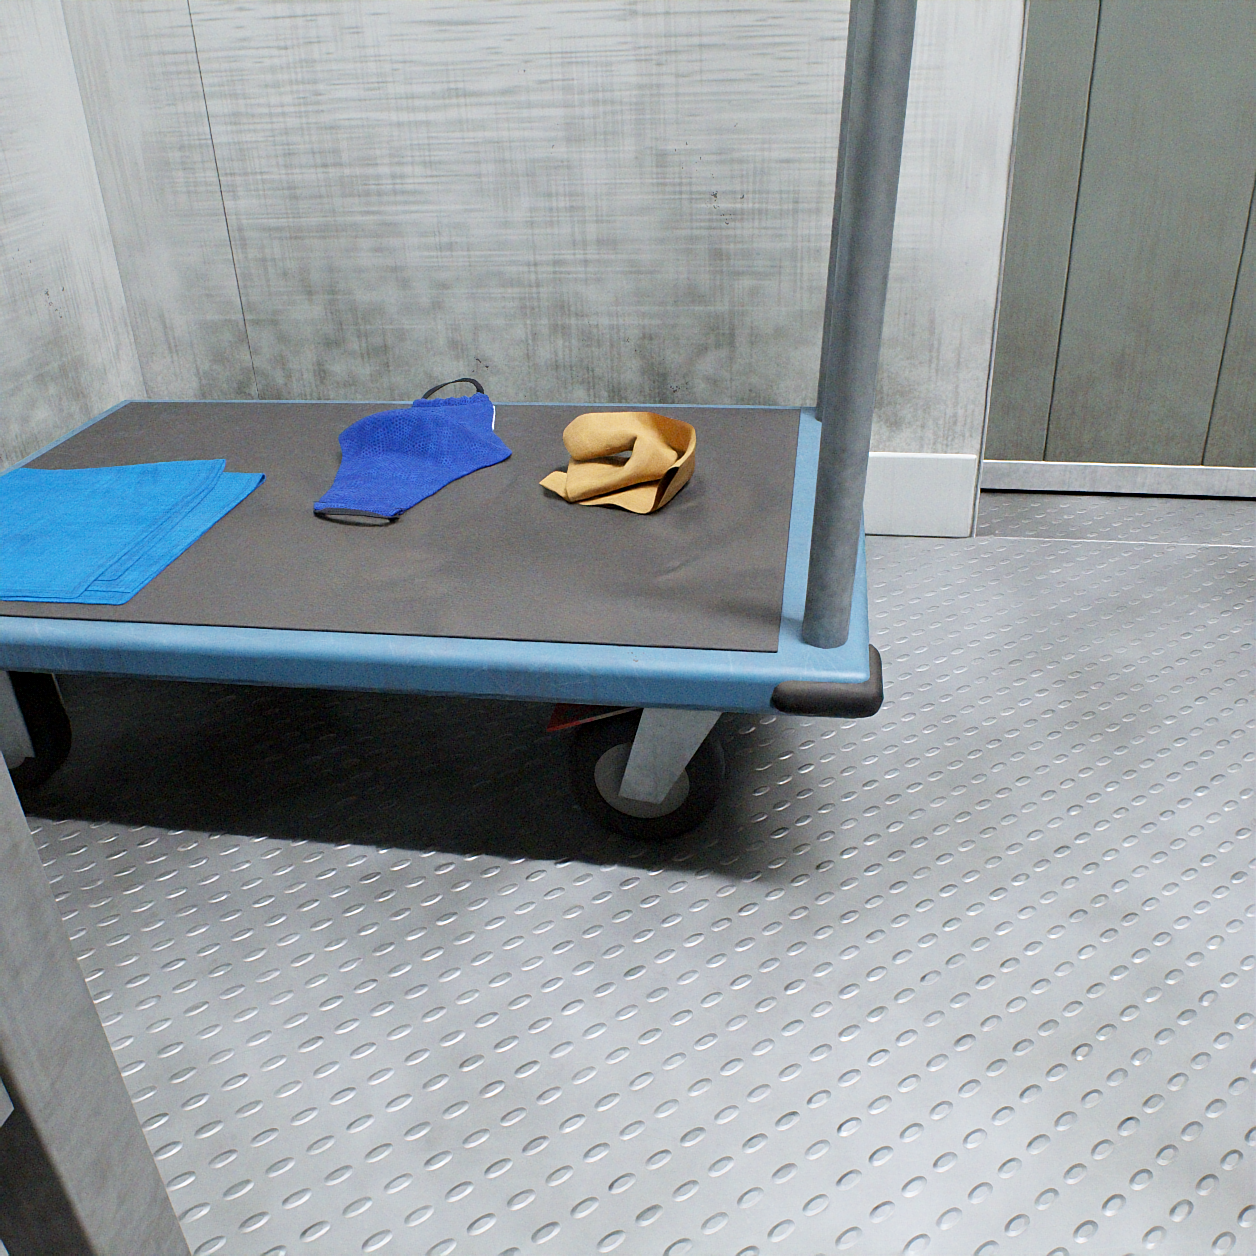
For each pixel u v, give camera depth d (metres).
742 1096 0.565
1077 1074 0.567
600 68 0.984
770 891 0.696
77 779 0.823
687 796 0.714
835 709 0.607
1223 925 0.653
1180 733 0.824
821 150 0.988
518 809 0.776
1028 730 0.836
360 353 1.144
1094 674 0.900
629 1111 0.560
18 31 0.968
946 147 0.970
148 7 1.014
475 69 0.999
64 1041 0.343
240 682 0.670
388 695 0.911
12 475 0.897
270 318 1.141
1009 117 0.951
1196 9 0.985
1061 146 1.056
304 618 0.679
